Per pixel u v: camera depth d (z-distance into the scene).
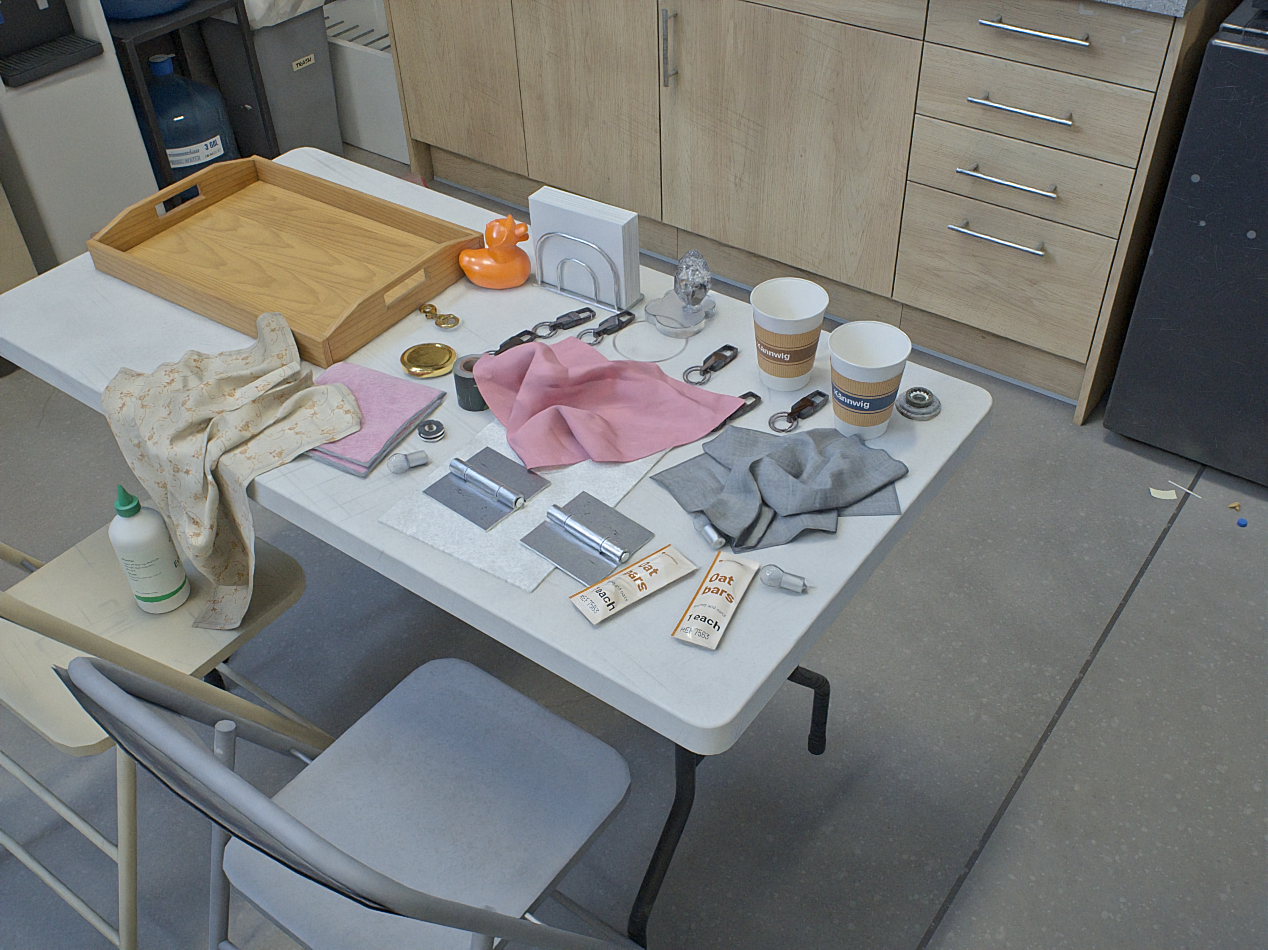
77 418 2.681
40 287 1.686
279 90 3.291
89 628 1.610
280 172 1.849
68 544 2.375
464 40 3.026
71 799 1.928
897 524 1.291
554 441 1.371
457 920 1.030
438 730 1.468
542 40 2.872
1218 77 1.991
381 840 1.355
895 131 2.444
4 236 2.642
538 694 2.062
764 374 1.457
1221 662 2.073
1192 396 2.331
